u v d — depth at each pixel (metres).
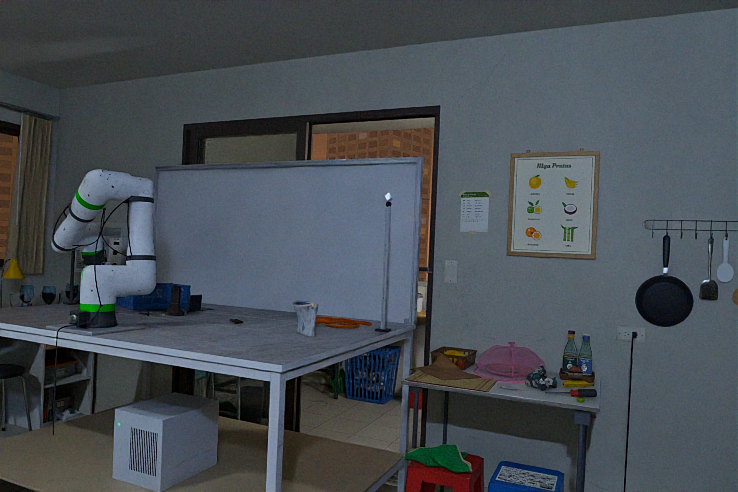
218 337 2.184
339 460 2.727
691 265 2.460
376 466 2.671
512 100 2.800
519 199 2.769
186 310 3.029
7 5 2.719
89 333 2.084
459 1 2.485
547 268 2.714
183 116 3.686
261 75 3.434
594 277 2.625
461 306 2.887
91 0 2.631
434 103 2.970
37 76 3.897
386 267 2.568
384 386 4.603
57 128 4.193
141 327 2.304
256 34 2.975
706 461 2.419
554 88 2.717
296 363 1.794
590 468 2.614
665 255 2.477
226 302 3.411
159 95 3.778
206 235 3.487
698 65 2.463
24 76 3.908
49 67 3.682
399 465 2.780
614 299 2.587
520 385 2.367
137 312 2.858
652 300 2.471
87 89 4.073
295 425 3.364
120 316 2.671
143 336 2.123
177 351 1.887
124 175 2.319
